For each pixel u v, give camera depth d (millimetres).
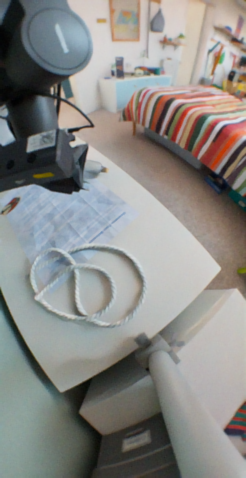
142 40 847
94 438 176
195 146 816
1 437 68
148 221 337
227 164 708
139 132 1348
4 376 172
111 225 338
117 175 391
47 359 242
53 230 343
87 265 293
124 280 296
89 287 294
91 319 254
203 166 1046
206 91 860
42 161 73
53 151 73
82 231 337
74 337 260
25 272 311
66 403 231
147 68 1268
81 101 1410
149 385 216
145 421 177
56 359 243
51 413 177
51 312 279
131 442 131
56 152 73
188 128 763
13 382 177
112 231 333
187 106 692
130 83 1217
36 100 88
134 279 295
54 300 288
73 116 1633
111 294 281
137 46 923
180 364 228
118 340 255
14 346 256
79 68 57
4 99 73
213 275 285
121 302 281
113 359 242
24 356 259
